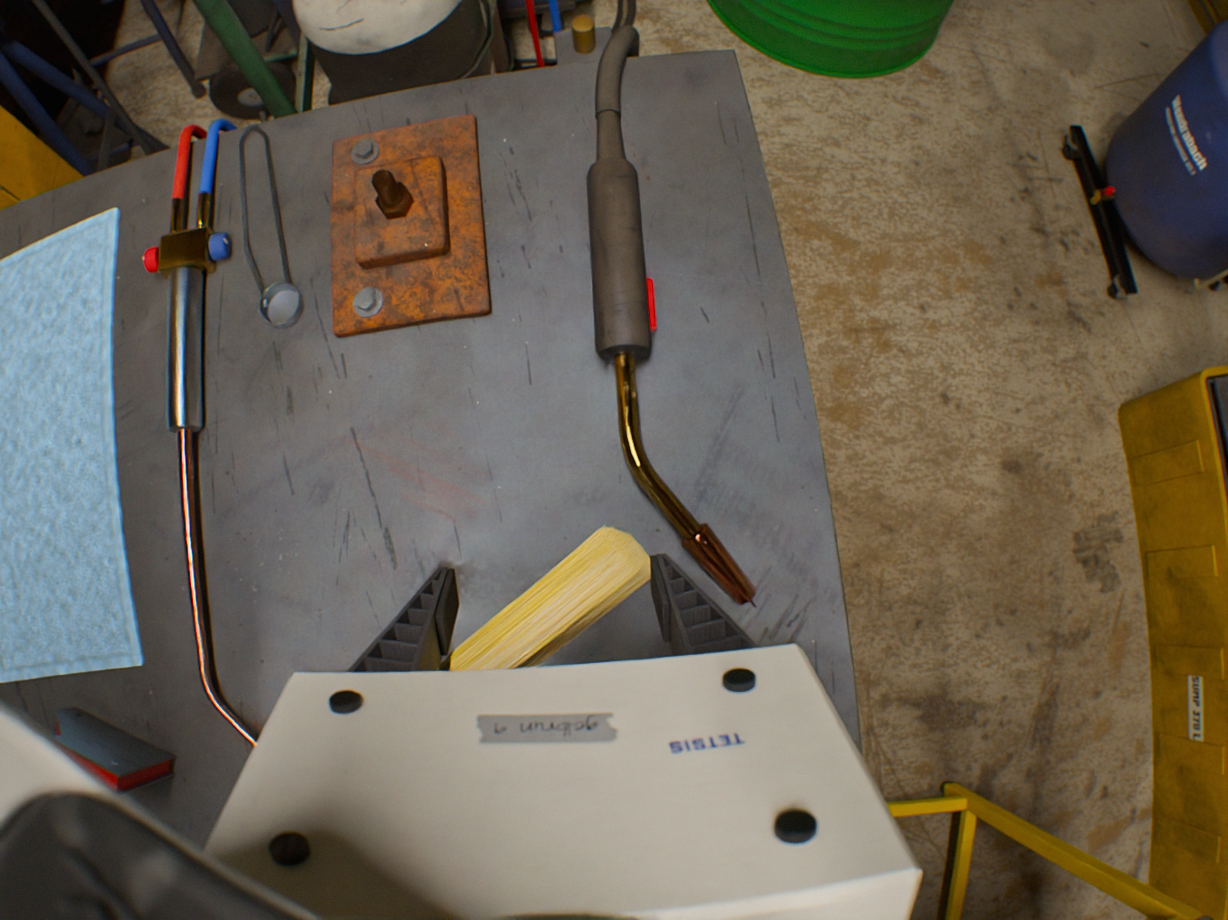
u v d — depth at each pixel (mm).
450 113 610
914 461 1420
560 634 225
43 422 562
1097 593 1365
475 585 542
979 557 1385
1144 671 1331
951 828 1287
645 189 595
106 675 527
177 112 1585
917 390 1444
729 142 602
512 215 592
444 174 576
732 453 557
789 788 105
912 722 1330
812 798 102
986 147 1544
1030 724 1321
